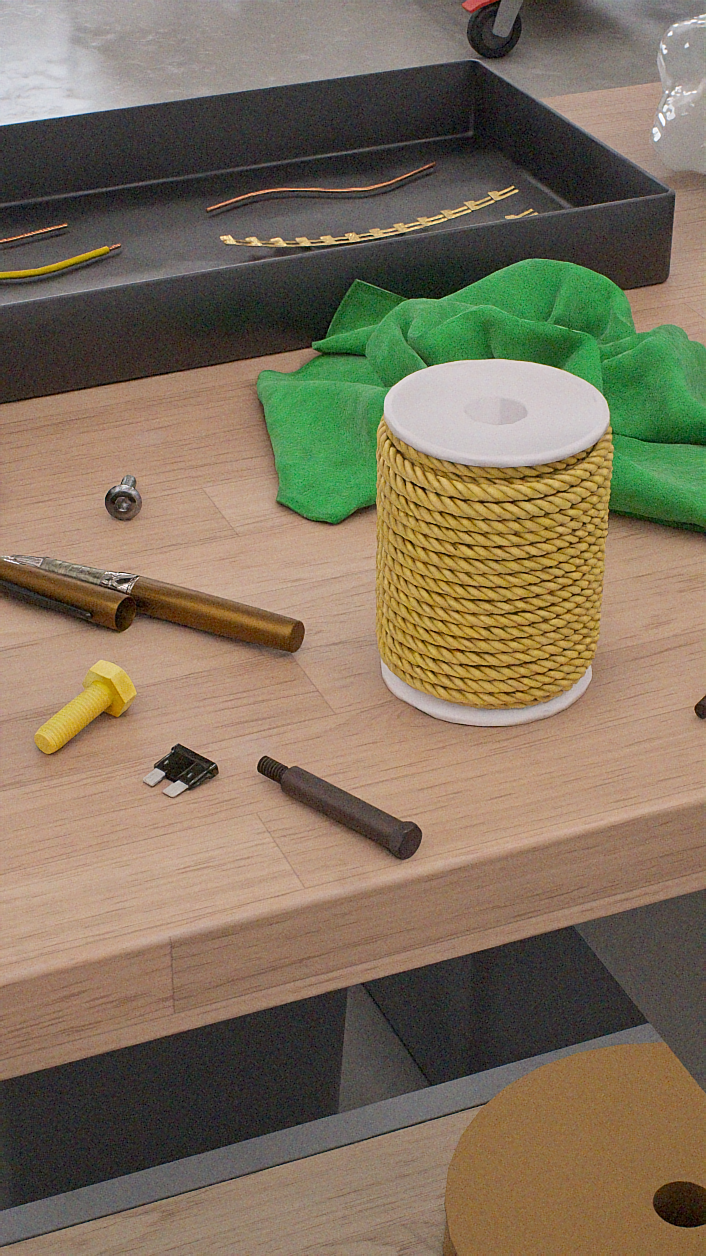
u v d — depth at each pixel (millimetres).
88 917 706
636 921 1081
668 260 1102
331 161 1233
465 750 782
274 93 1206
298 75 4034
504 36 4088
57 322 987
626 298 987
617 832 752
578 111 1309
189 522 911
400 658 797
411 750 781
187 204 1181
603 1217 1463
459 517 753
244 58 4109
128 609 848
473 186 1204
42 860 730
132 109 1179
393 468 761
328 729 792
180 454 959
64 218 1164
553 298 991
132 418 986
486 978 1750
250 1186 1546
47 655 830
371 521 913
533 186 1204
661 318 1074
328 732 790
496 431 758
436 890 733
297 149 1228
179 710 801
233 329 1023
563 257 1076
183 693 810
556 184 1190
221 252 1129
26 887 718
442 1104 1612
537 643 777
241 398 1003
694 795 761
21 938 698
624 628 847
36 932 700
